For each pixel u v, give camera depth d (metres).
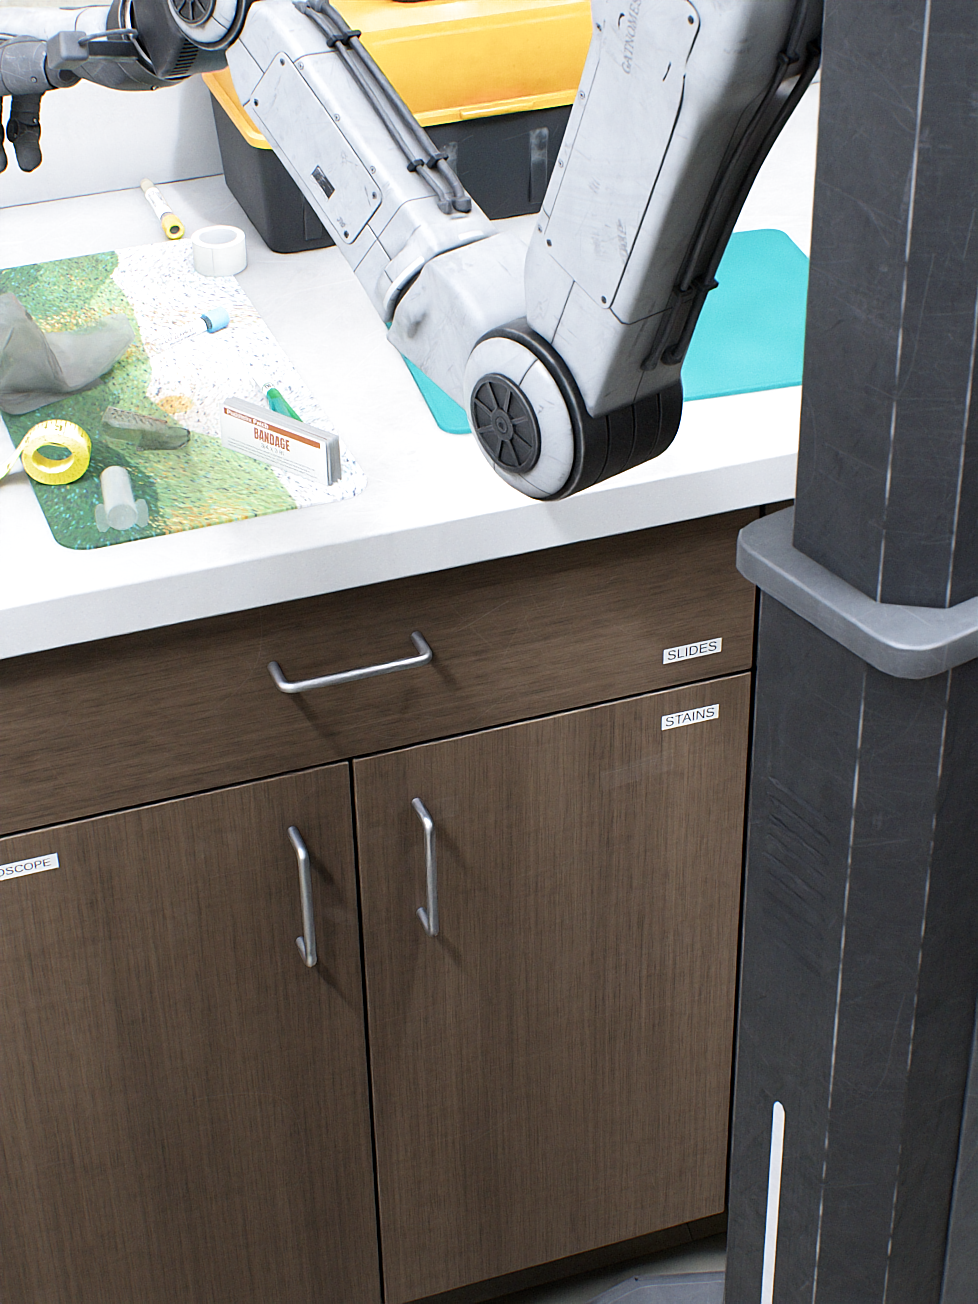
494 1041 1.940
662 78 1.174
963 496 1.009
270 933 1.804
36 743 1.648
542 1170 2.037
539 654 1.753
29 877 1.704
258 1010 1.840
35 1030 1.777
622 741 1.822
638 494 1.678
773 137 1.209
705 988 1.989
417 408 1.763
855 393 1.009
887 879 1.099
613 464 1.363
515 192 2.016
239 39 1.469
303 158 1.458
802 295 1.894
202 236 1.953
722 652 1.809
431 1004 1.896
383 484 1.675
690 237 1.253
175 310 1.894
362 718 1.729
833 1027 1.154
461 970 1.888
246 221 2.033
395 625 1.697
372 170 1.423
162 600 1.594
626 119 1.211
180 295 1.916
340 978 1.851
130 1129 1.859
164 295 1.916
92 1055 1.808
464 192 1.434
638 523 1.691
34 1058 1.791
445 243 1.407
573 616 1.745
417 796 1.783
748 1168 1.267
